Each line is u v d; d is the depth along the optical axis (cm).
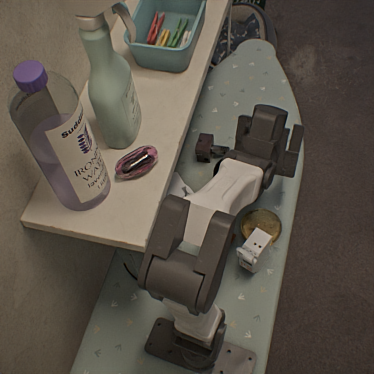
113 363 97.7
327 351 178.7
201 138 117.2
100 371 97.2
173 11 94.3
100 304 104.0
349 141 223.5
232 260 106.6
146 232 72.2
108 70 69.0
